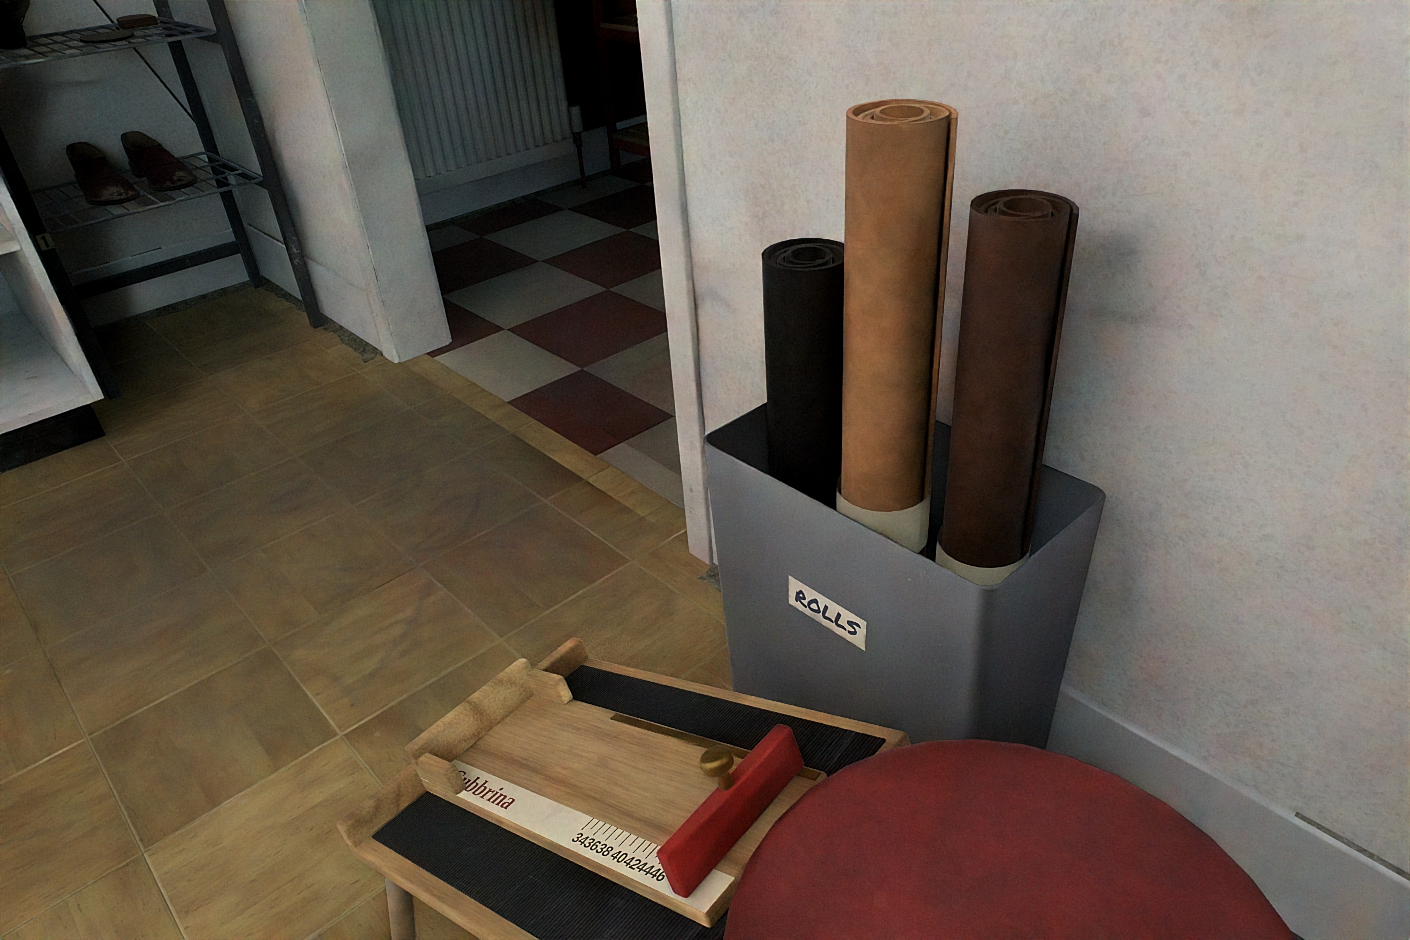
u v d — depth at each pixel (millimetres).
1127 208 772
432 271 2105
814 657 999
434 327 2153
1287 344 724
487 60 2692
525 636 1370
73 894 1068
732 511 993
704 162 1121
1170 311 781
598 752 799
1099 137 765
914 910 551
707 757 635
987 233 709
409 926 906
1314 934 918
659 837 677
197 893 1059
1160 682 945
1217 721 914
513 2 2686
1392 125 620
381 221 1979
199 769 1204
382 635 1390
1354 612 772
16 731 1277
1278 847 907
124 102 2250
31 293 1878
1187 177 727
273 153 2177
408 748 837
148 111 2289
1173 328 785
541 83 2831
